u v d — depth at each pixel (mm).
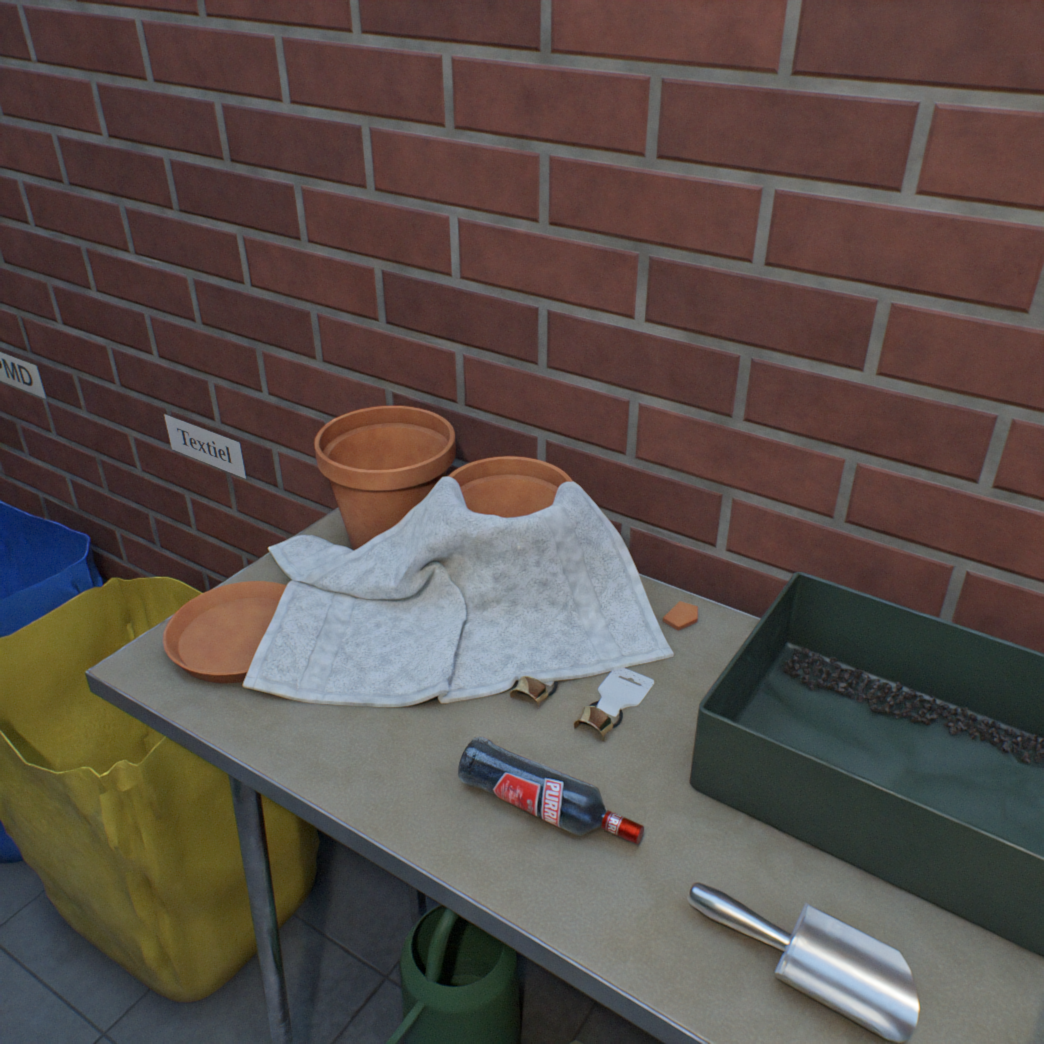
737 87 796
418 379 1148
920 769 832
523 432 1094
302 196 1119
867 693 908
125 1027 1526
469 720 885
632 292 935
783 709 890
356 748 857
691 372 938
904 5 707
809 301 842
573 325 990
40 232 1444
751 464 948
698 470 985
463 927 1494
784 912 722
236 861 1492
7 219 1477
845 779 719
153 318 1387
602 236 926
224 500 1499
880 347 826
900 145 749
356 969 1599
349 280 1138
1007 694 858
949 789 814
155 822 1336
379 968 1600
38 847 1505
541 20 864
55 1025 1530
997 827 782
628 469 1034
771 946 700
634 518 1060
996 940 705
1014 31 679
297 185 1116
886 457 868
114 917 1462
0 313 1615
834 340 846
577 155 902
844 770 717
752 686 899
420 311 1098
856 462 886
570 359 1012
